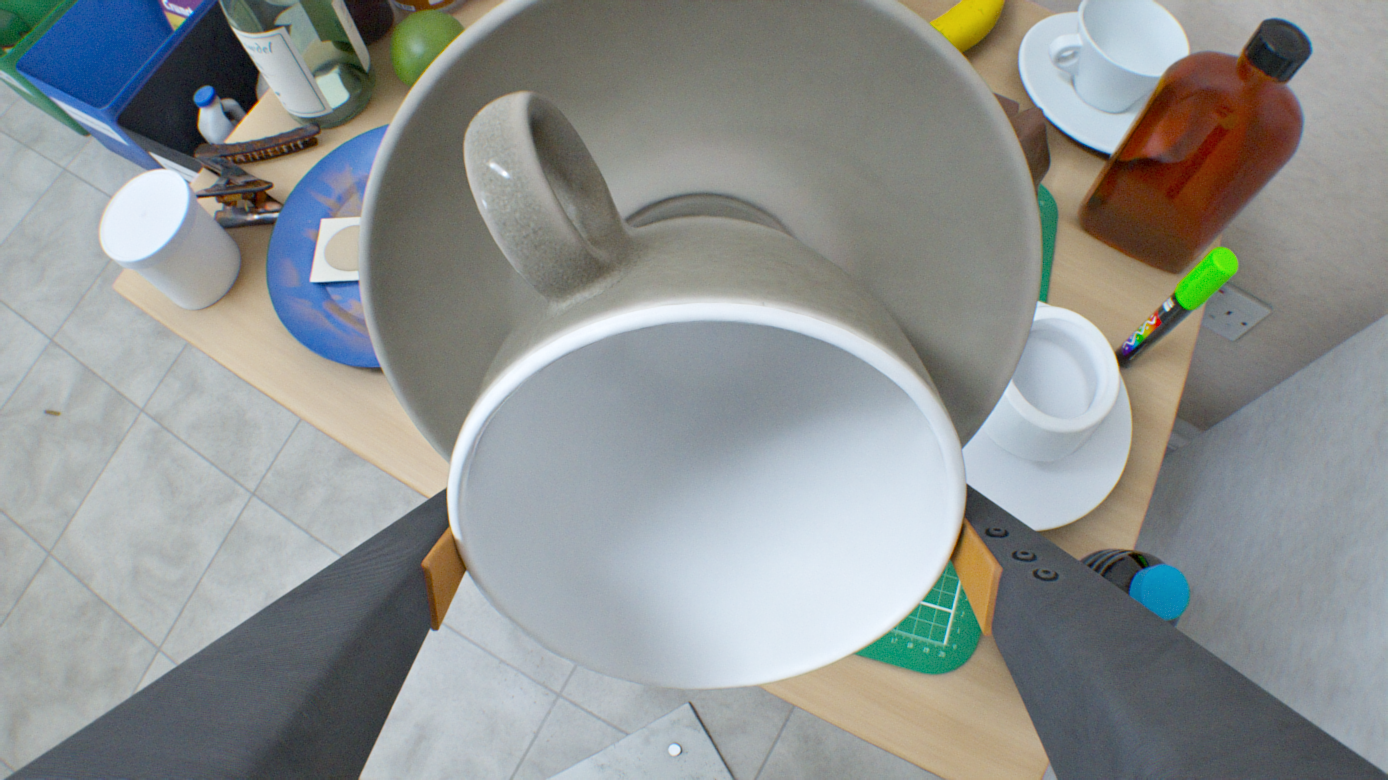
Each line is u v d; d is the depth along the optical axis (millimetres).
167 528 1264
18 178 1549
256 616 94
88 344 1394
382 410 535
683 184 171
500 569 135
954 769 448
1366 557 564
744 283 108
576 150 124
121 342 1393
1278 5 555
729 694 1168
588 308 108
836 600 149
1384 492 576
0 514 1273
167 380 1362
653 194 172
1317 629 585
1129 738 73
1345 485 635
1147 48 585
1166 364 537
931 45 147
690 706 1152
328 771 79
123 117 1268
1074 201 585
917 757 452
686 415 186
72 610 1211
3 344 1399
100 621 1205
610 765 1122
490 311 190
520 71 155
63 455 1313
